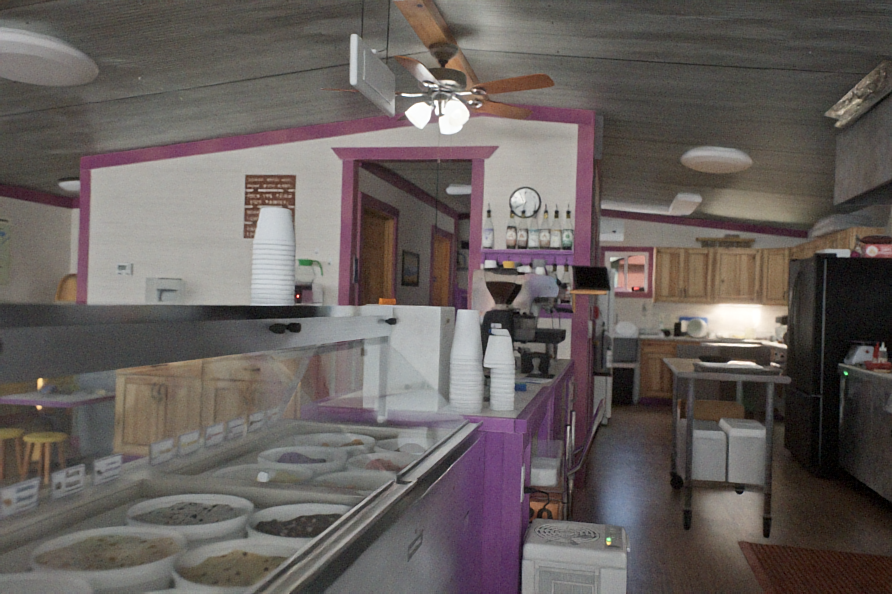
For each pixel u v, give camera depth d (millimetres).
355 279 6003
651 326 10999
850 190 4969
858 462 5585
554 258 5562
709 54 4089
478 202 5736
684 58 4205
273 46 4324
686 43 3966
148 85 4806
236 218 6160
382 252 7024
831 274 6182
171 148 6265
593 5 3641
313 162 6030
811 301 6261
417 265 7966
